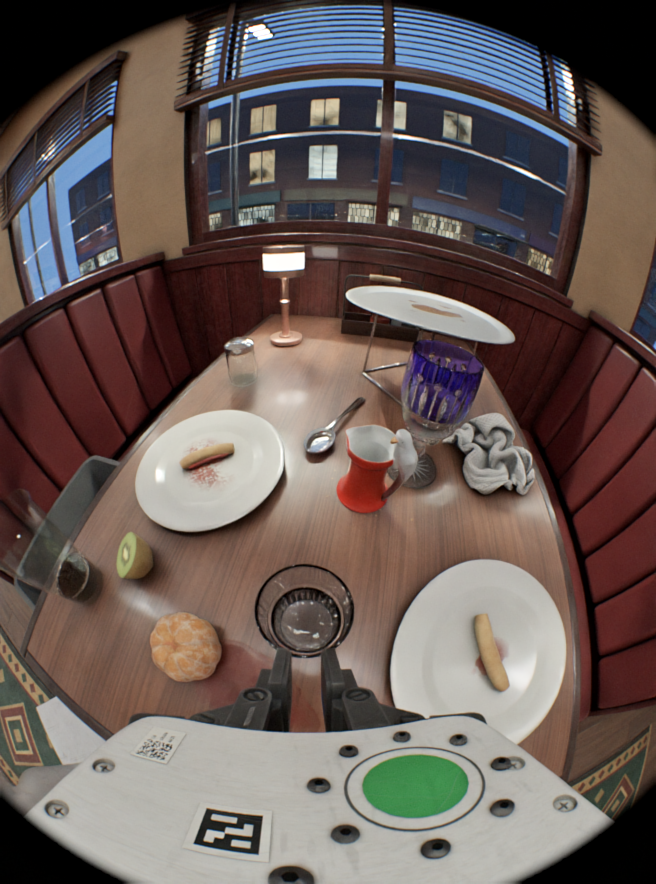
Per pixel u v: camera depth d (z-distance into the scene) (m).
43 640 0.153
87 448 0.635
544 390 0.816
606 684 0.215
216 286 0.821
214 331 0.968
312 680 0.193
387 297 0.460
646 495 0.318
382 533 0.306
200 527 0.281
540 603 0.214
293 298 0.826
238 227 0.668
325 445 0.404
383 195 0.531
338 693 0.076
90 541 0.266
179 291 0.844
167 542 0.283
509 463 0.363
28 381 0.379
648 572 0.254
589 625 0.418
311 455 0.391
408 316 0.368
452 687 0.173
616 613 0.306
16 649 0.444
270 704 0.065
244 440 0.397
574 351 0.655
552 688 0.138
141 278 0.677
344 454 0.394
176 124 0.294
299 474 0.366
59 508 0.479
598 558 0.444
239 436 0.403
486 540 0.296
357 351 0.651
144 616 0.216
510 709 0.141
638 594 0.259
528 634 0.197
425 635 0.211
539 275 0.551
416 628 0.214
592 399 0.568
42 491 0.461
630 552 0.332
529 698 0.142
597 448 0.536
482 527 0.309
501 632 0.206
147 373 0.846
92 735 0.137
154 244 0.691
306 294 0.808
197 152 0.423
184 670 0.150
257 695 0.070
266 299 0.842
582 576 0.532
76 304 0.463
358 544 0.296
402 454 0.256
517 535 0.298
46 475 0.498
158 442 0.377
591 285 0.459
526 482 0.353
